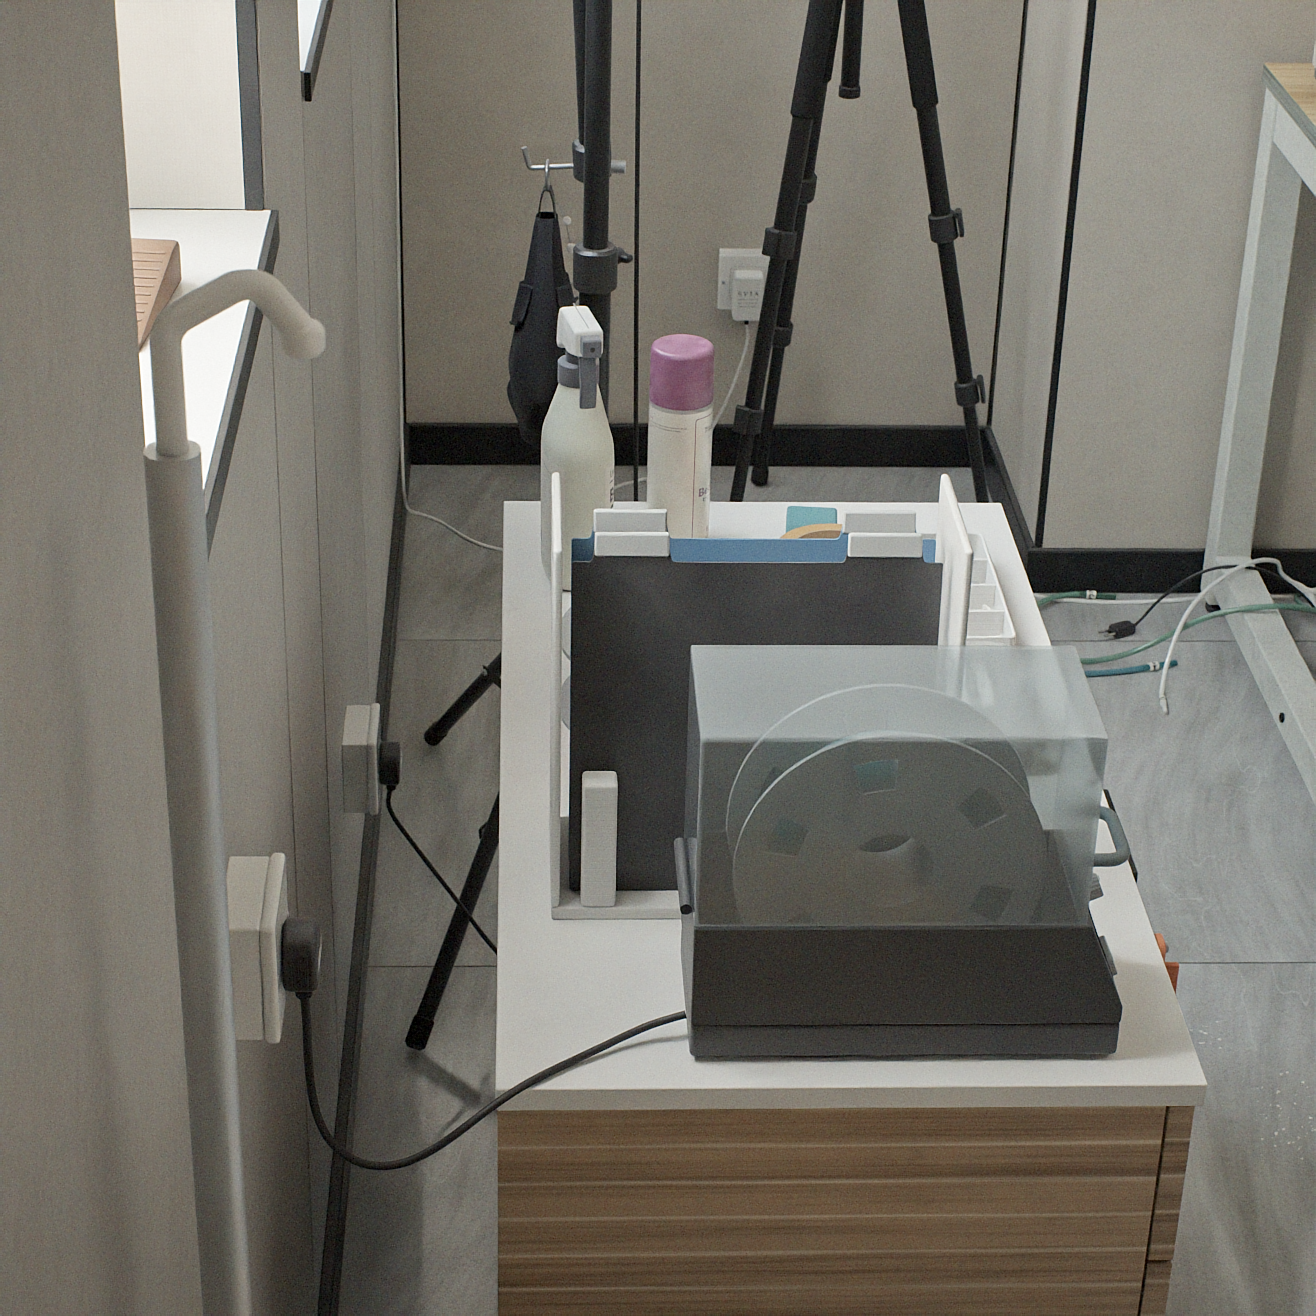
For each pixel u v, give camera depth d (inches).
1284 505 148.75
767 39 152.11
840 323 160.21
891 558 73.55
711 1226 72.44
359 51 118.84
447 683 139.62
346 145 110.09
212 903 44.49
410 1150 106.86
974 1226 72.83
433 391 161.09
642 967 74.69
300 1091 87.62
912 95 140.89
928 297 159.69
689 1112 70.64
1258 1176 106.77
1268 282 139.05
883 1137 71.30
